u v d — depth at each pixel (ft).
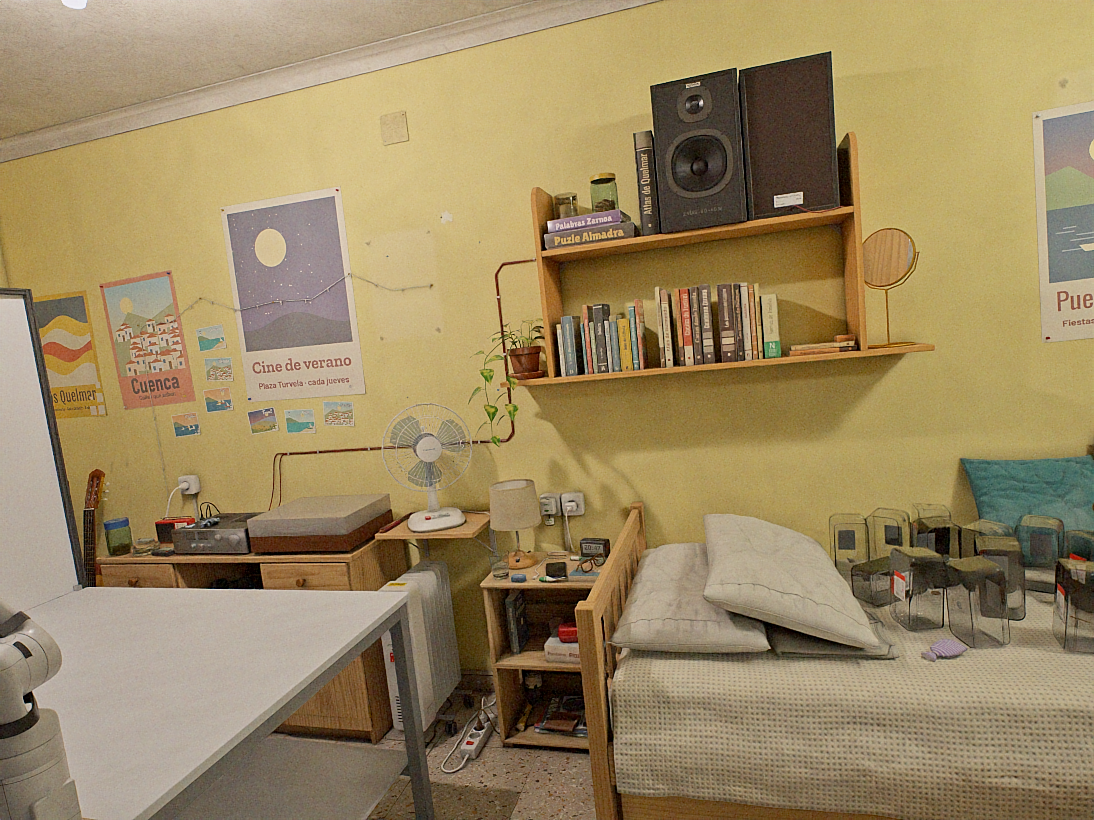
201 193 9.230
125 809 3.557
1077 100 6.394
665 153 6.727
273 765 6.596
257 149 8.895
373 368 8.877
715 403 7.721
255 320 9.271
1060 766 4.334
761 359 6.807
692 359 7.020
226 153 9.033
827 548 7.604
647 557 7.054
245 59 8.083
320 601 6.368
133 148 9.434
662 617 5.580
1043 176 6.549
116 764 3.989
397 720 7.842
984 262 6.790
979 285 6.831
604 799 5.250
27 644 3.164
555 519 8.466
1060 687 4.522
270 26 7.368
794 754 4.790
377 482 9.105
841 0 6.813
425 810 6.476
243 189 9.039
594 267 7.884
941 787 4.513
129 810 3.545
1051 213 6.574
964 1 6.530
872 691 4.759
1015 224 6.672
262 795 6.149
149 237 9.572
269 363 9.307
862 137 6.933
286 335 9.170
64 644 5.967
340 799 5.976
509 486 8.204
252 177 8.975
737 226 6.666
